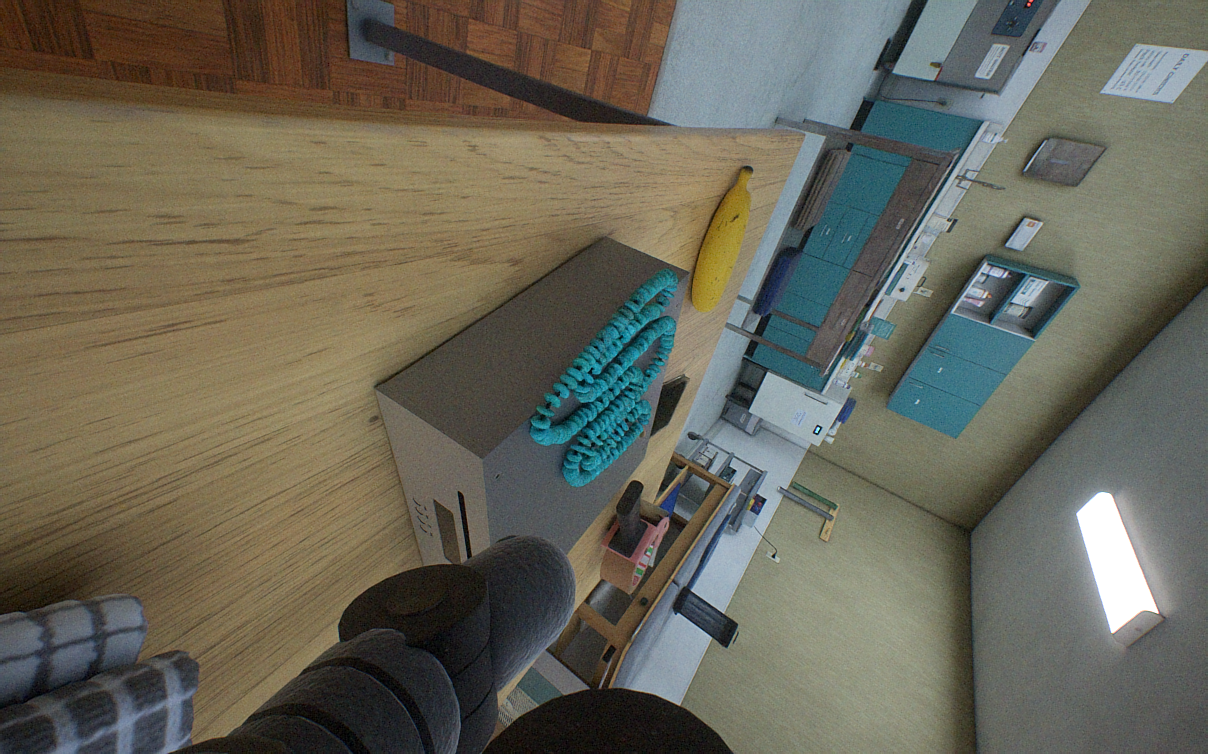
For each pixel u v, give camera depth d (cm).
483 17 116.2
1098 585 350.5
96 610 17.9
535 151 28.0
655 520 86.6
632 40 162.5
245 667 28.4
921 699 417.3
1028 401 532.4
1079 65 449.0
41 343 15.5
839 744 374.1
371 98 103.5
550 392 26.5
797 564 497.5
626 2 152.7
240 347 19.8
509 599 10.3
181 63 80.0
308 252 20.2
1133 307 477.0
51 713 14.9
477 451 23.6
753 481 498.5
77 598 19.8
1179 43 424.0
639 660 333.9
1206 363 394.2
